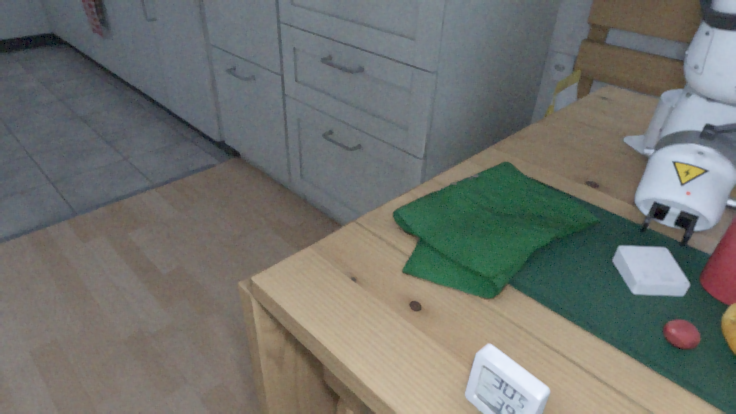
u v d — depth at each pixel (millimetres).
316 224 1746
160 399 1141
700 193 437
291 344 522
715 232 507
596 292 421
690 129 463
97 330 1307
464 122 1290
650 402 334
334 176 1555
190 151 2178
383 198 1413
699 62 416
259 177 2008
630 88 1308
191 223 1726
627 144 678
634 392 341
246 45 1623
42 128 2322
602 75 1348
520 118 1530
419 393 334
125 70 2553
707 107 468
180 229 1694
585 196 558
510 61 1326
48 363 1214
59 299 1397
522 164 618
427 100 1135
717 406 331
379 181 1396
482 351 306
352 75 1305
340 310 396
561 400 333
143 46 2241
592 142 680
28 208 1769
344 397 487
